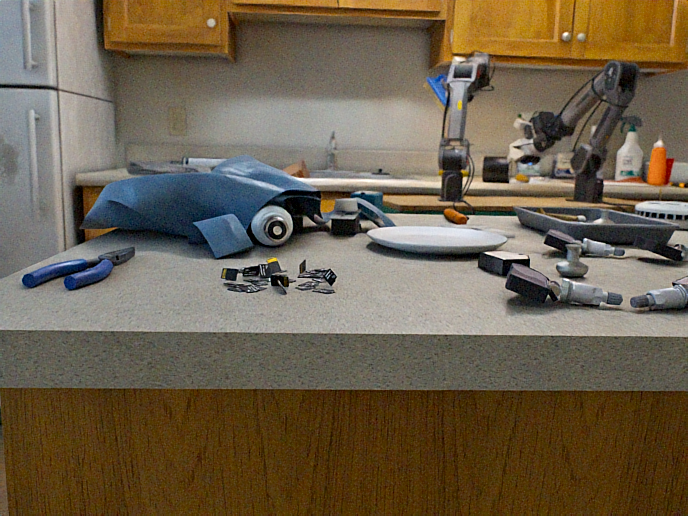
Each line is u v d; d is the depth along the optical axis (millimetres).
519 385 423
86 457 510
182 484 518
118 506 518
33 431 504
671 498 545
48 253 2129
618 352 423
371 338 412
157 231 852
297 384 415
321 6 2443
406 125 2858
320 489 526
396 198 1975
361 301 497
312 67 2792
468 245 692
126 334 403
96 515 519
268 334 408
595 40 2529
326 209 2271
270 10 2454
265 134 2830
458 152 1909
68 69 2182
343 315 454
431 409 519
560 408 525
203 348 407
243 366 411
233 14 2539
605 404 527
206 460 516
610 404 527
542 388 425
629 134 2810
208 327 415
